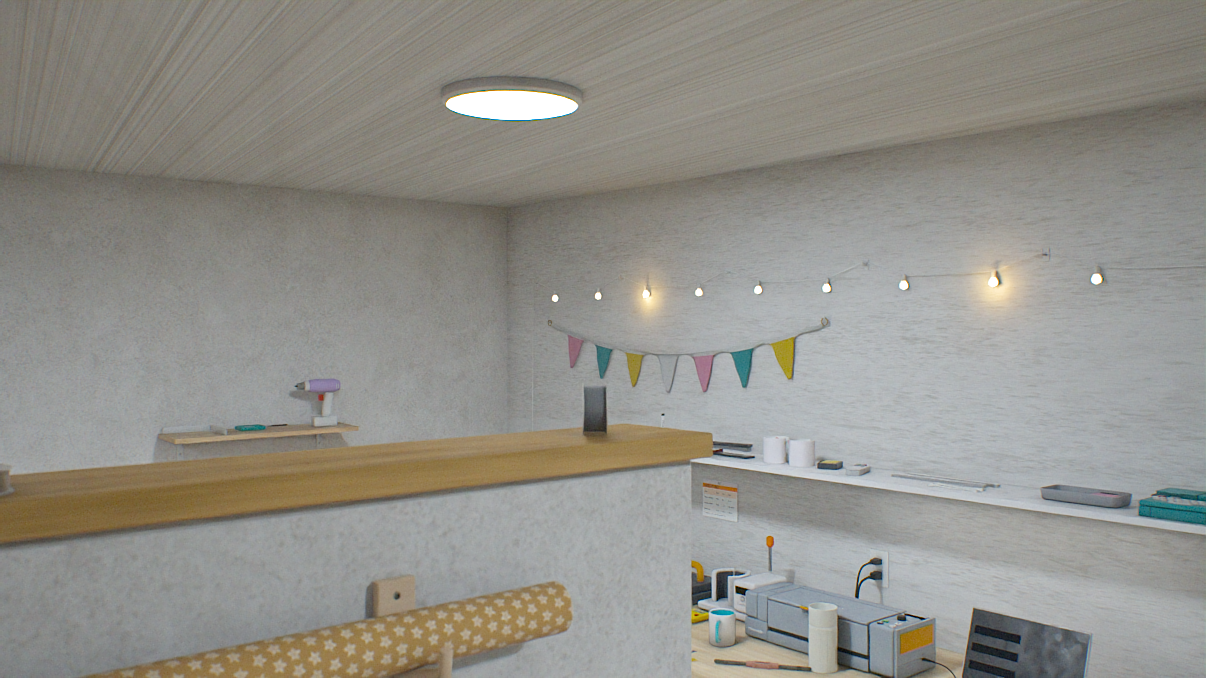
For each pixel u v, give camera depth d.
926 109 2.666
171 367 3.889
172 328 3.890
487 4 1.787
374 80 2.340
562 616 1.025
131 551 0.824
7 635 0.768
